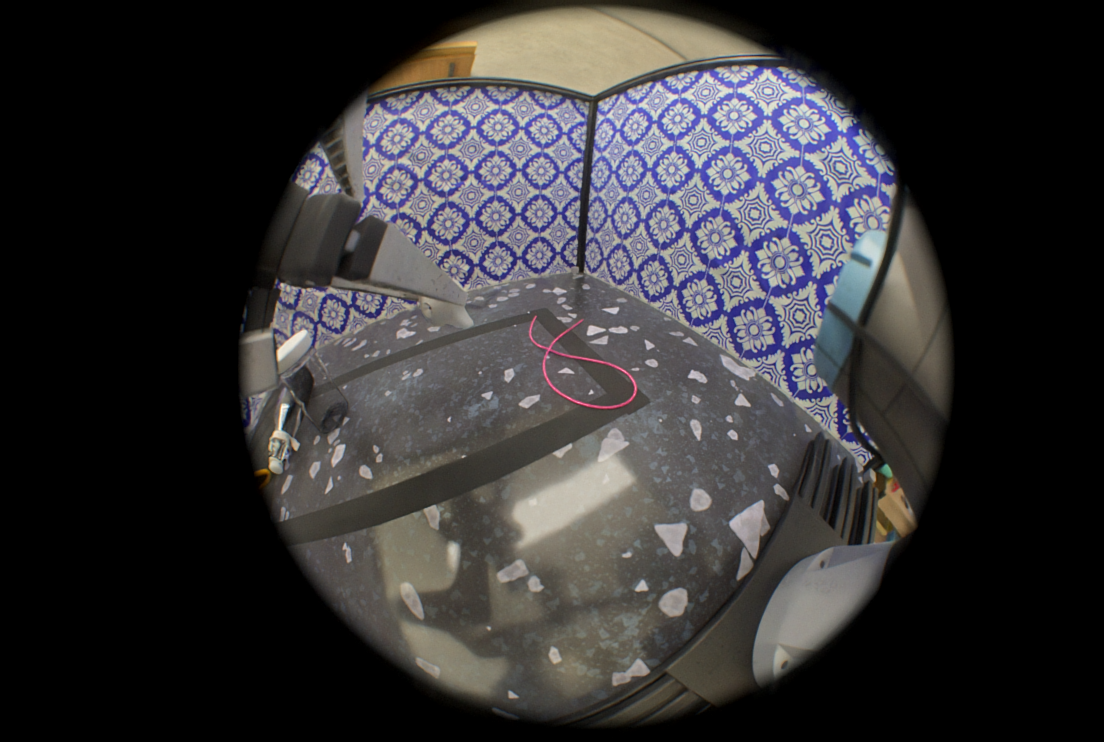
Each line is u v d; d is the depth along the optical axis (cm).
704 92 15.7
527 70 34.3
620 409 24.8
